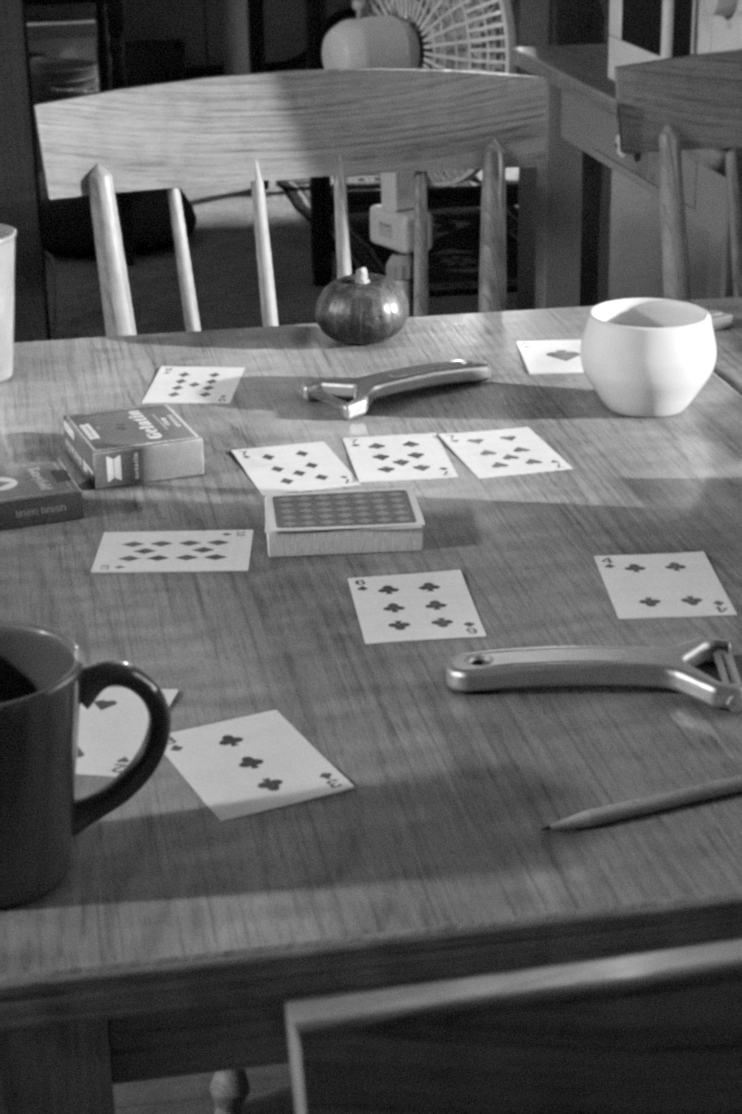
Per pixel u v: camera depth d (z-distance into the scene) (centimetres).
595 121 264.3
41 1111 82.5
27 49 301.0
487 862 81.0
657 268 333.2
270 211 564.5
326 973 76.0
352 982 76.4
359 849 82.2
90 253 510.2
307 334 157.4
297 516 114.3
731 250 195.5
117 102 174.8
